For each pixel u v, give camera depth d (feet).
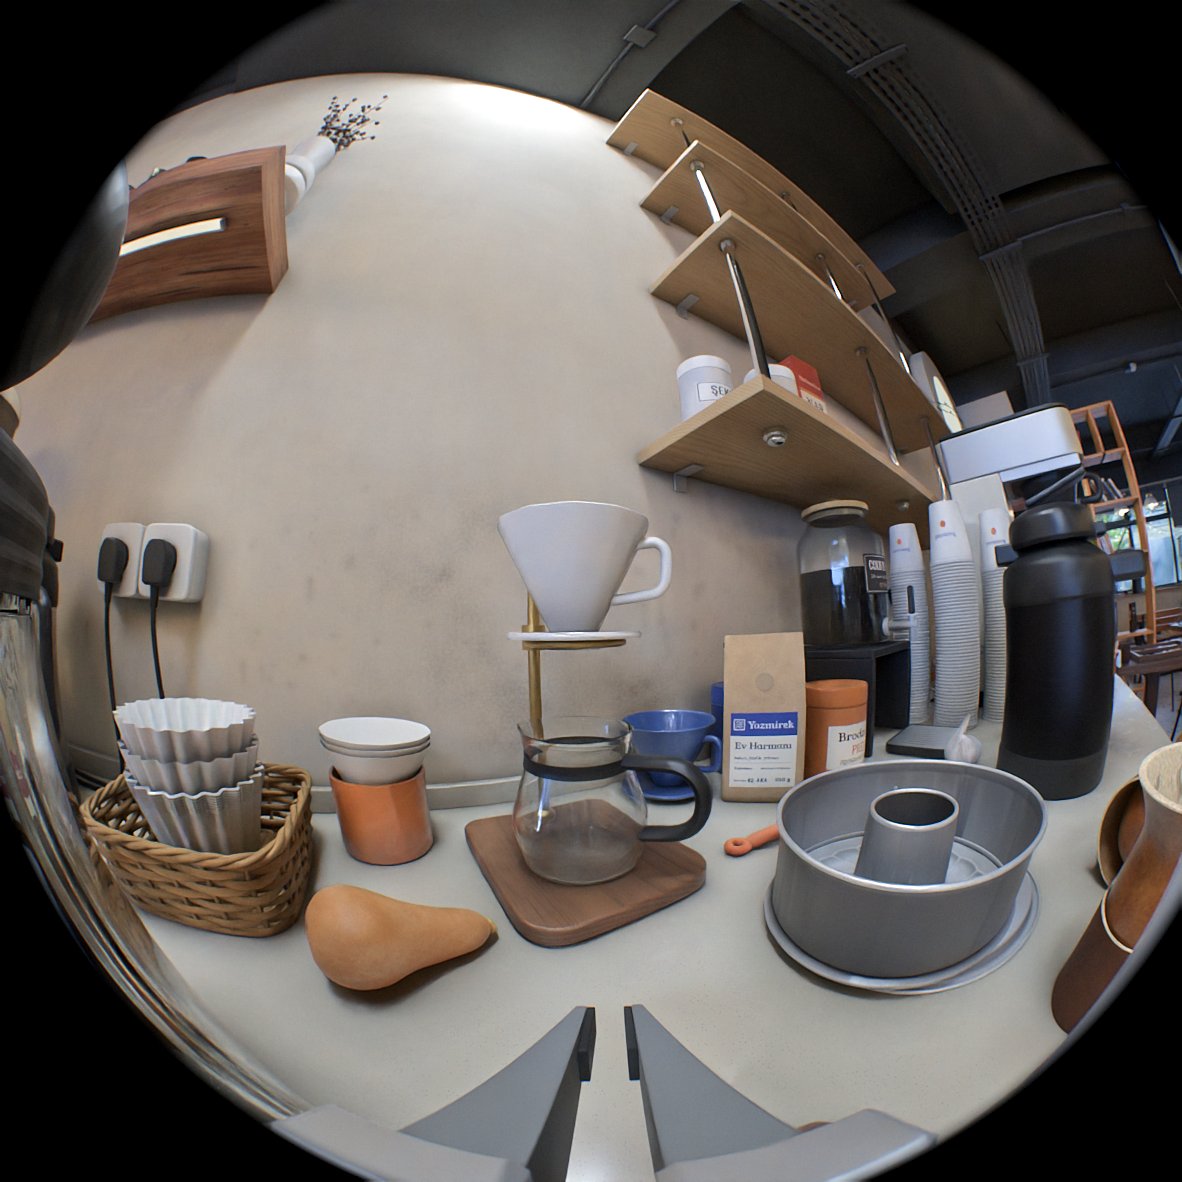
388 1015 0.298
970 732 1.498
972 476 1.965
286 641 1.073
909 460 4.456
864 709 1.380
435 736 1.312
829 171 3.372
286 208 0.834
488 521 1.523
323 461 1.196
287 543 1.107
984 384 7.176
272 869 0.432
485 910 0.695
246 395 1.008
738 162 2.476
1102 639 0.581
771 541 2.402
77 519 0.484
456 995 0.400
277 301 1.045
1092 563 0.624
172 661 0.791
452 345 1.499
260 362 1.033
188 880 0.271
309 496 1.163
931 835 0.482
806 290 1.984
